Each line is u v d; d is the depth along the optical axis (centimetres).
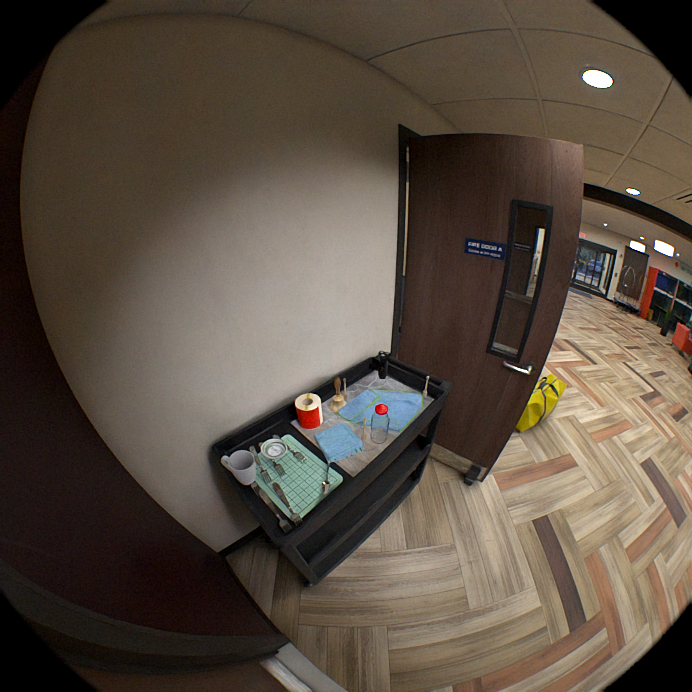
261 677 30.7
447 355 134.4
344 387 106.4
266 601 83.8
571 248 71.4
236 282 70.4
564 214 67.6
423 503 141.0
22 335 20.1
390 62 59.4
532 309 93.5
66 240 29.4
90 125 19.7
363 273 111.2
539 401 176.9
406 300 138.9
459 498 140.9
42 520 10.2
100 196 32.2
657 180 51.2
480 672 36.9
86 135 20.5
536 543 98.4
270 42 36.3
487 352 116.9
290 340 94.3
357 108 71.8
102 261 39.2
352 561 109.1
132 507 45.1
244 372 83.6
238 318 75.3
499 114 87.9
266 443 83.3
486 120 101.1
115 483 43.2
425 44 43.0
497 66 44.7
